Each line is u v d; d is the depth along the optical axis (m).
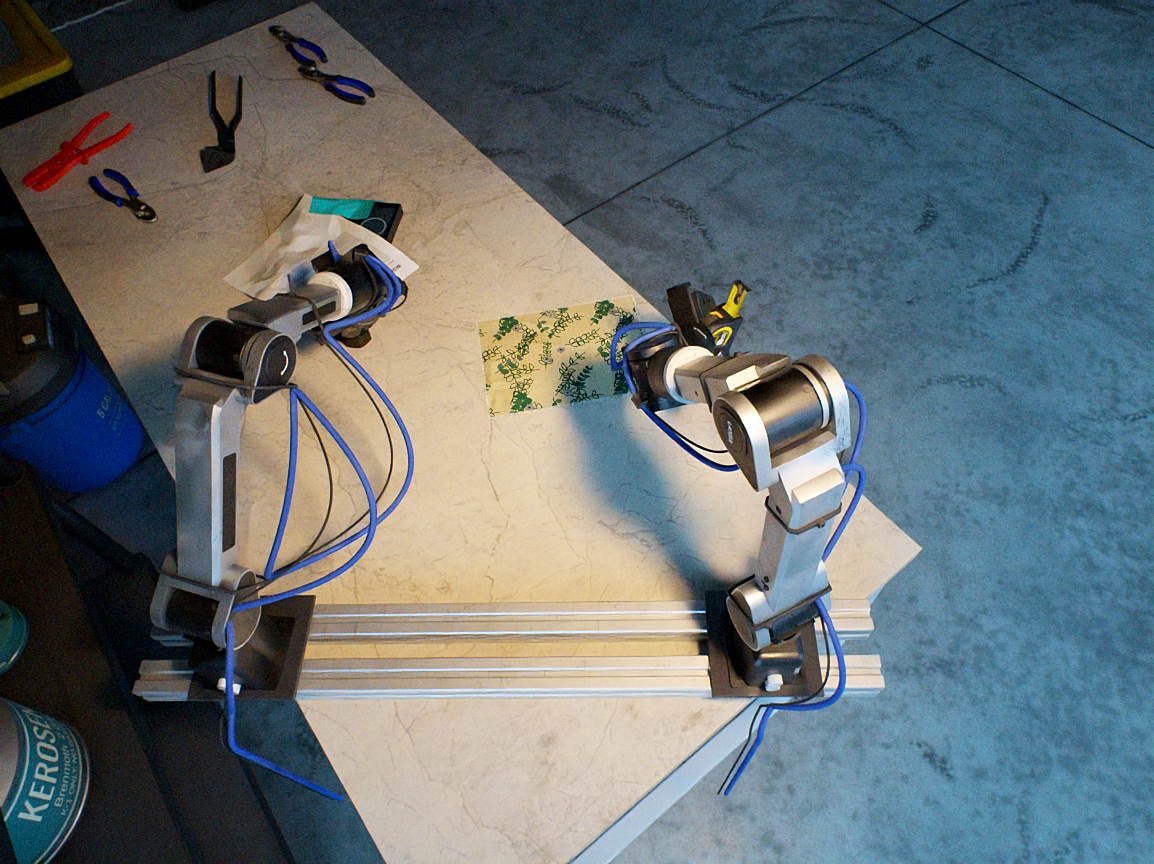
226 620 0.826
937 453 1.962
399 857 0.878
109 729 1.189
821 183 2.509
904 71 2.806
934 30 2.938
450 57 2.961
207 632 0.834
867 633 0.966
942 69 2.804
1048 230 2.359
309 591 1.053
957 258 2.313
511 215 1.430
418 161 1.521
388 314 1.313
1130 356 2.099
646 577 1.045
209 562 0.821
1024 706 1.631
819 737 1.614
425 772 0.925
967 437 1.984
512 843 0.881
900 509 1.884
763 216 2.438
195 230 1.441
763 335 2.185
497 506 1.111
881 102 2.717
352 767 0.931
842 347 2.152
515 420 1.188
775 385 0.627
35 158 1.571
